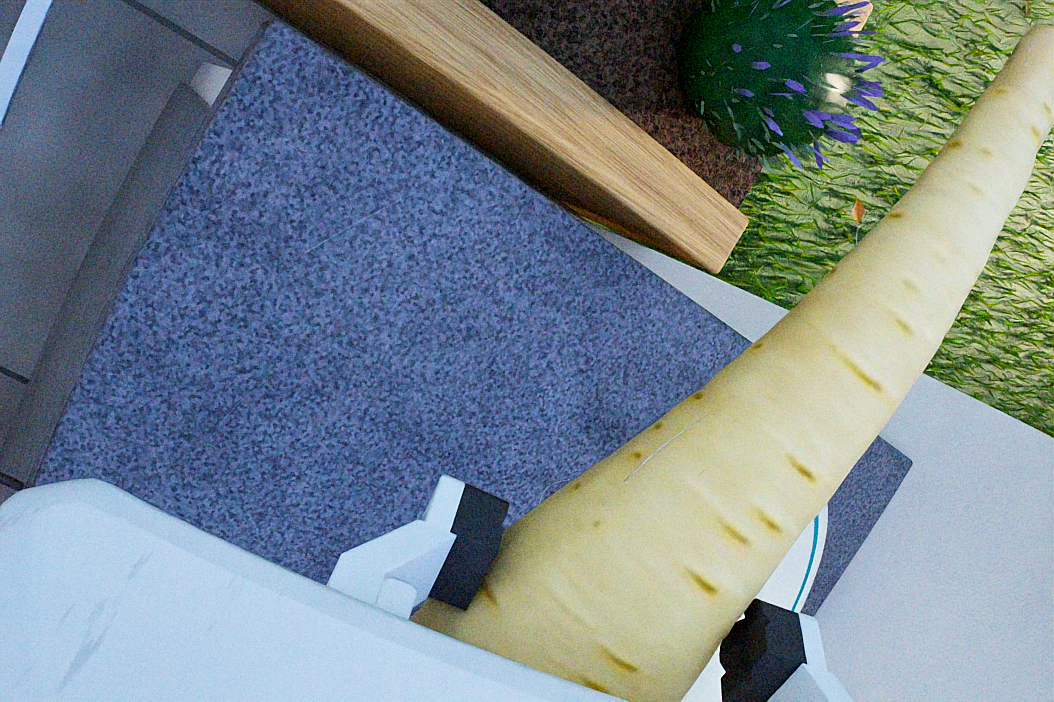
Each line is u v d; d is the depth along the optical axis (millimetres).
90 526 102
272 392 432
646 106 1103
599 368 523
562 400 519
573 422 528
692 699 670
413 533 141
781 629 157
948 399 728
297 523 464
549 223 473
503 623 151
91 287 785
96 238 1038
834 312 161
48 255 1134
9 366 1154
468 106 1041
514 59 952
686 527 151
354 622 110
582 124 1019
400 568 134
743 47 956
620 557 151
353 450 465
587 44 1034
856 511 706
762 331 946
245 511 447
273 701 94
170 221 380
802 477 155
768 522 154
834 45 964
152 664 90
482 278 466
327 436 455
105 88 1096
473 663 112
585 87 1005
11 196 1079
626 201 1086
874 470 698
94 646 88
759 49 951
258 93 379
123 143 1136
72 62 1060
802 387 157
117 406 396
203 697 90
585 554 153
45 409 706
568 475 541
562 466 536
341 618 109
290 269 415
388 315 448
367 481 476
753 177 1225
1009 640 583
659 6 1060
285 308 421
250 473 441
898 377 159
